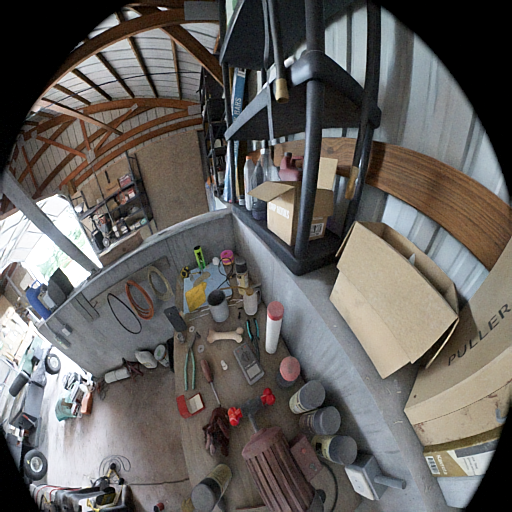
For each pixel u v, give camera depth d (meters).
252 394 0.468
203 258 0.945
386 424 0.142
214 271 0.950
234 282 0.866
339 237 0.489
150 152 1.762
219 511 0.211
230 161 0.691
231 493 0.254
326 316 0.315
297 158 0.463
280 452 0.245
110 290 0.732
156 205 2.554
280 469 0.215
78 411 0.675
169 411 1.058
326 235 0.500
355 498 0.176
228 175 0.998
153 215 2.651
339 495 0.202
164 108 1.378
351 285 0.259
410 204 0.185
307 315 0.375
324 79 0.091
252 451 0.251
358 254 0.209
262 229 0.535
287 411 0.419
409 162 0.136
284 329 0.571
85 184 1.173
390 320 0.156
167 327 1.273
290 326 0.506
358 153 0.174
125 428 0.843
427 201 0.132
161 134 1.718
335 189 0.467
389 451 0.122
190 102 1.505
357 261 0.213
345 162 0.336
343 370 0.264
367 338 0.234
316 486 0.243
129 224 2.407
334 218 0.548
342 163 0.350
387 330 0.180
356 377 0.224
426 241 0.180
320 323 0.323
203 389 0.481
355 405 0.230
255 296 0.643
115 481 0.425
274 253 0.505
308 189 0.259
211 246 1.009
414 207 0.177
